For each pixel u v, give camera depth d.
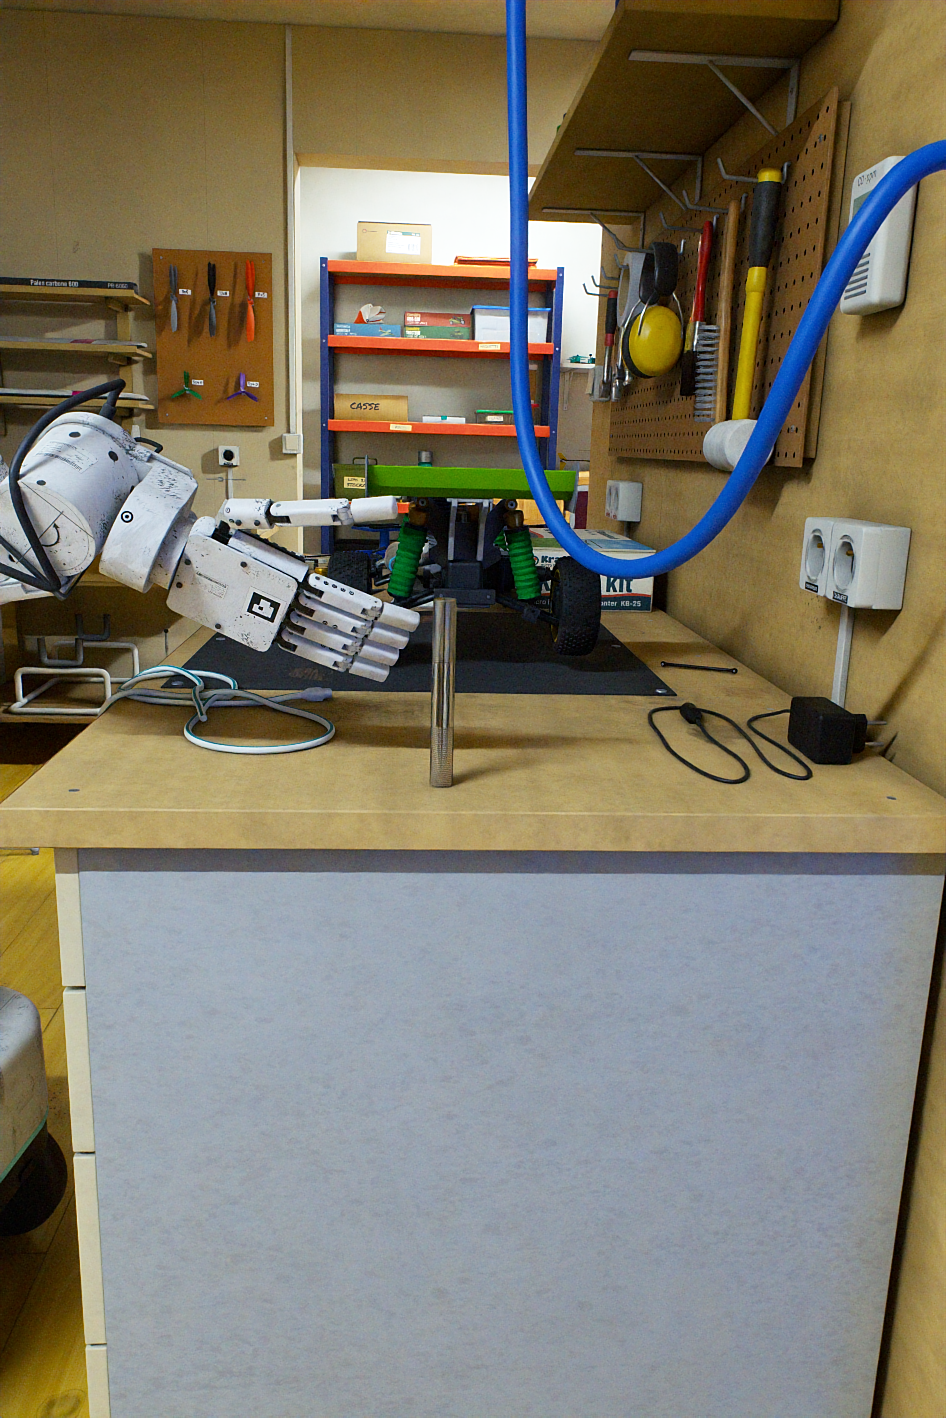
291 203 3.874
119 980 0.808
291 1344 0.893
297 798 0.789
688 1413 0.933
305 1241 0.871
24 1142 1.369
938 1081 0.867
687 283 1.602
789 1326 0.918
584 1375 0.917
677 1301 0.905
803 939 0.833
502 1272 0.888
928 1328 0.878
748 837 0.789
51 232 3.862
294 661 1.268
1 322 3.922
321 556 2.424
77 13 3.707
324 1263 0.876
